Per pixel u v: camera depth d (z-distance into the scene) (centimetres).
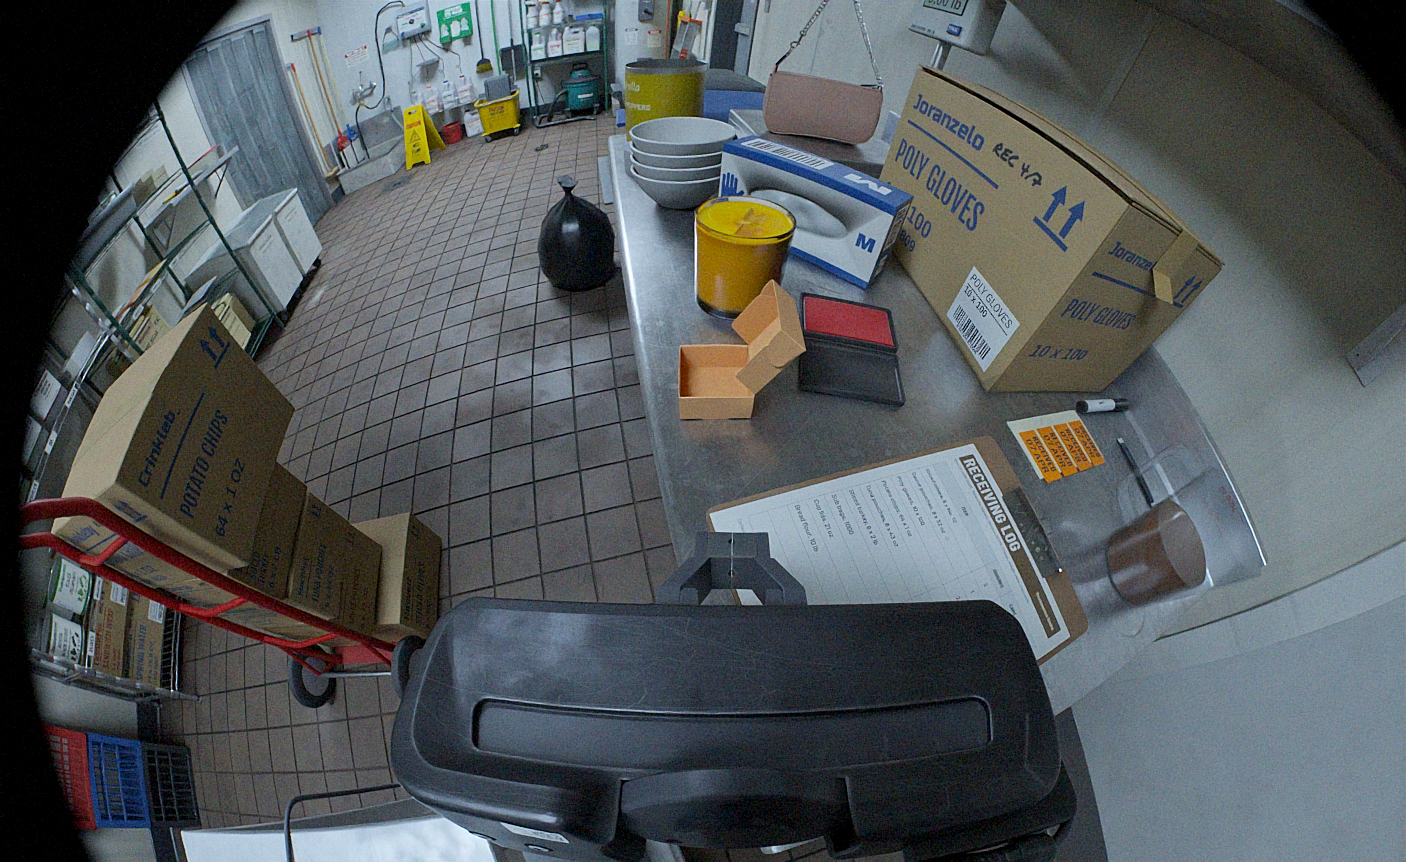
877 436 40.0
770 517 34.5
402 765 7.2
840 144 59.5
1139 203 20.7
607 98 254.8
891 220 39.7
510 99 207.7
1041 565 36.6
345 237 170.2
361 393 126.3
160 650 50.8
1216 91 16.1
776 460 37.2
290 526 53.1
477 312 149.7
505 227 177.9
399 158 213.7
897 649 12.3
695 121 45.8
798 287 47.5
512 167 212.7
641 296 43.3
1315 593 26.7
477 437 127.2
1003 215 34.0
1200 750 55.6
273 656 83.1
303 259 133.3
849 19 69.5
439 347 140.0
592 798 8.0
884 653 12.2
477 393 133.9
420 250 165.7
